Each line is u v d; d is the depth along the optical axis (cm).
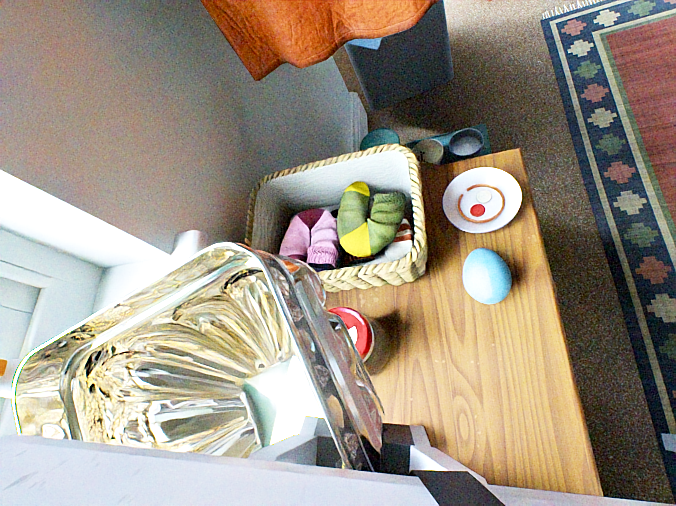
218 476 8.5
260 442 21.8
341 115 142.7
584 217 123.1
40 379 16.6
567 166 131.2
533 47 153.8
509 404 47.4
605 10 146.9
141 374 21.3
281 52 56.7
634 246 114.3
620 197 120.7
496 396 48.2
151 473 8.4
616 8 145.5
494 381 48.9
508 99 149.5
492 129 147.4
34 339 47.2
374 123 171.1
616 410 102.3
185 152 58.5
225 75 72.1
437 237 59.1
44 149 38.6
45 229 45.6
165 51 57.5
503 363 49.3
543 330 48.9
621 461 98.2
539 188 132.1
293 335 12.1
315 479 8.5
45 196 38.7
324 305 17.2
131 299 14.8
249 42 54.1
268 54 56.5
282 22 50.2
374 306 58.9
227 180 67.8
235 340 21.6
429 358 53.0
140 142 50.5
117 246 50.0
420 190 52.3
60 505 7.3
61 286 51.2
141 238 48.4
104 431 18.4
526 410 46.5
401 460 12.1
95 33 46.4
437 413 50.1
